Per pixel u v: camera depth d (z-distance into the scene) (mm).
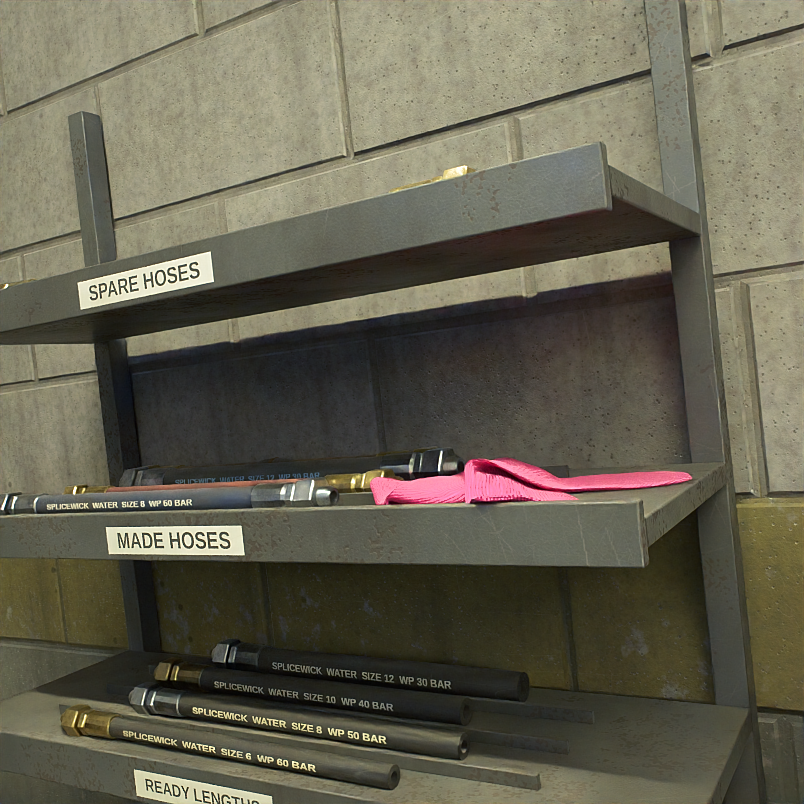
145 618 1174
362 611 1021
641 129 816
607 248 776
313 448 1040
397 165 953
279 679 905
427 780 694
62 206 1240
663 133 770
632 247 787
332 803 665
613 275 839
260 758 746
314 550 656
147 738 818
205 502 756
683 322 773
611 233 689
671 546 829
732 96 773
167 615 1189
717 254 789
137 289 733
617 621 861
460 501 643
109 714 858
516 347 896
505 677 838
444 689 868
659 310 819
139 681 1034
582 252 784
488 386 916
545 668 905
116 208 1183
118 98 1165
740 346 787
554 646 898
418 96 933
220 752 771
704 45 781
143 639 1168
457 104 910
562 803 634
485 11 886
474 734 756
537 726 777
